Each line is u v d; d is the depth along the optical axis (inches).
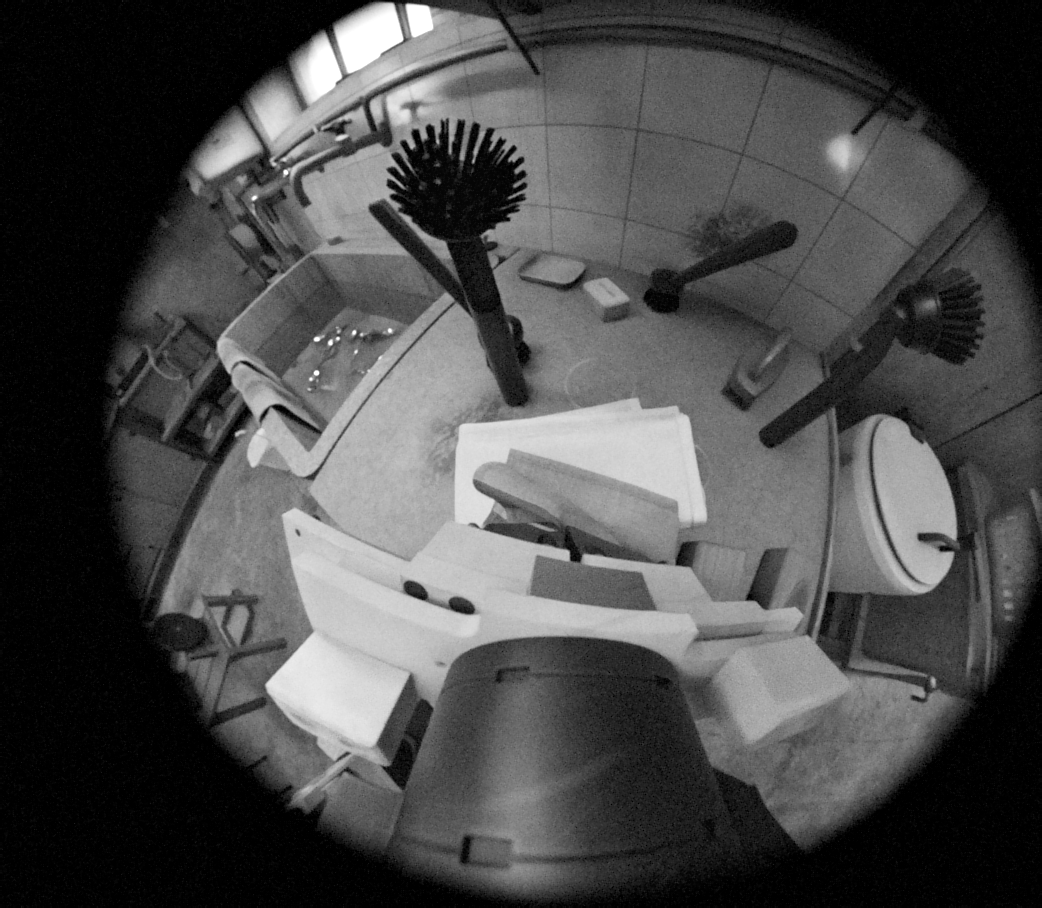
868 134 3.88
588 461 8.73
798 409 8.97
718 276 14.83
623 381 12.89
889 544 8.17
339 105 7.98
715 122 7.01
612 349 13.80
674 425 8.50
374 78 6.56
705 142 8.11
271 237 29.05
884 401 14.28
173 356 24.29
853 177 5.76
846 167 5.61
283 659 24.44
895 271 7.66
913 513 8.00
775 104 5.06
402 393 12.40
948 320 2.81
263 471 41.74
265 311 21.55
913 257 6.55
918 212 4.81
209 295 32.53
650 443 8.49
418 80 7.17
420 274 21.55
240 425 47.16
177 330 23.95
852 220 7.37
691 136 8.12
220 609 24.63
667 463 8.29
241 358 14.51
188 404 28.42
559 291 16.02
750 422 12.12
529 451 9.10
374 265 22.49
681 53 4.64
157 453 21.81
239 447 43.95
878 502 9.00
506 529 3.77
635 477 8.37
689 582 3.03
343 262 23.80
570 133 9.92
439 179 3.21
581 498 8.35
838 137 4.77
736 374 11.35
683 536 9.77
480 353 13.55
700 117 7.08
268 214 20.21
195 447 35.07
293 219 22.70
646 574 3.06
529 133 10.37
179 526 28.44
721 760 22.42
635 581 2.25
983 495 8.71
